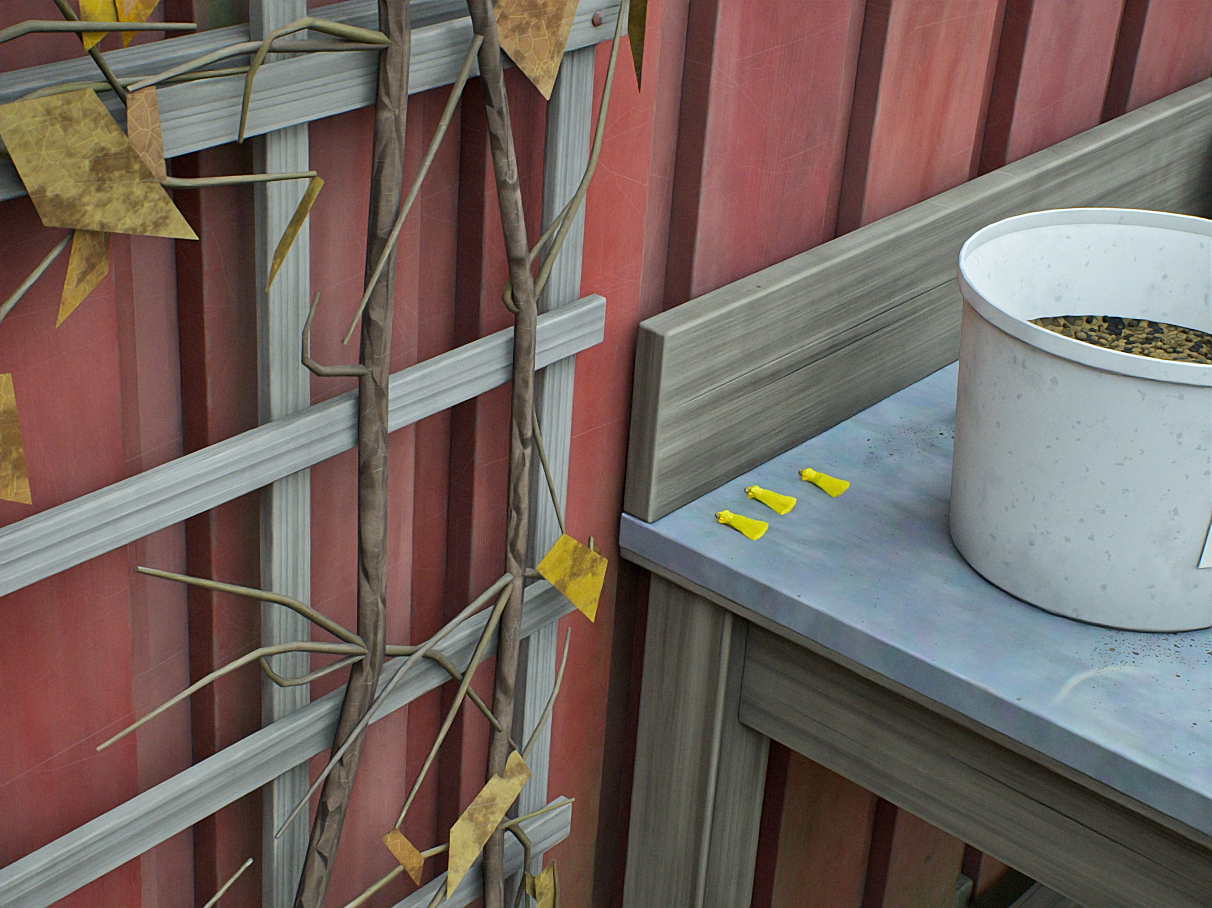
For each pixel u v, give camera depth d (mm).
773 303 1168
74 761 907
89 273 760
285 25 781
